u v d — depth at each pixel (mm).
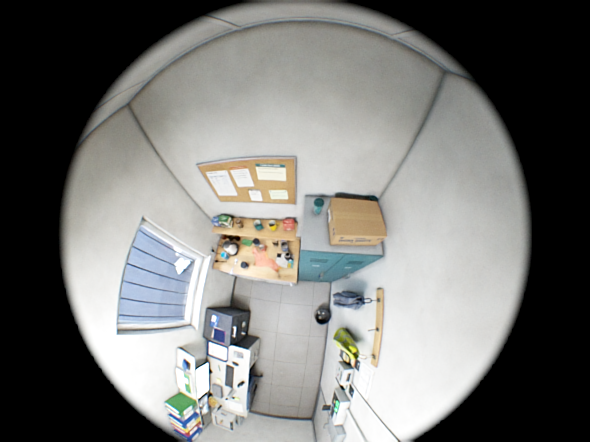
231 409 773
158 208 781
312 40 164
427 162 419
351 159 723
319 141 651
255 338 1886
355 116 475
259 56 234
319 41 165
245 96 418
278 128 597
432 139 340
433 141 338
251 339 1797
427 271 435
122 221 436
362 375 632
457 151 220
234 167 847
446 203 339
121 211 418
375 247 876
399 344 458
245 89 383
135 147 395
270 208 1311
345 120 509
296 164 822
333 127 559
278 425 822
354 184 907
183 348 871
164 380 397
